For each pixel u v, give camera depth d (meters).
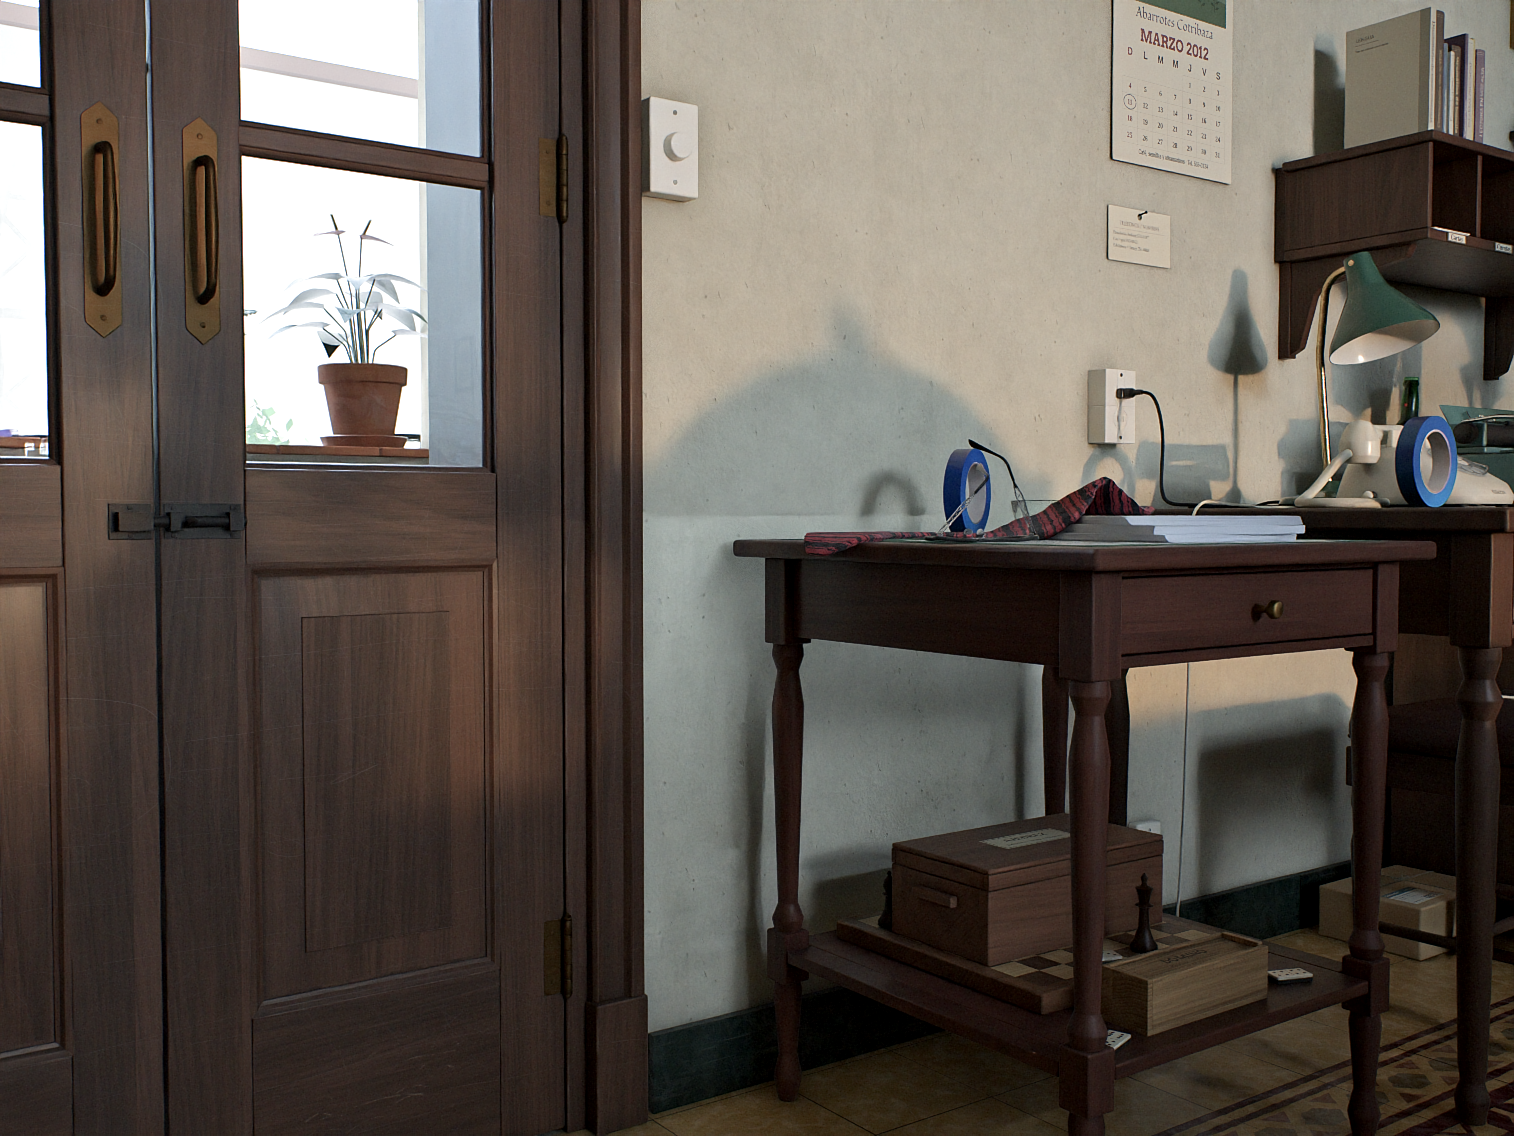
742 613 1.870
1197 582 1.491
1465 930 1.762
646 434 1.776
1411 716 2.112
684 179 1.761
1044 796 2.128
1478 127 2.481
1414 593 1.814
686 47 1.792
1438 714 2.127
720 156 1.827
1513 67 2.967
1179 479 2.382
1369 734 1.697
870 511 1.992
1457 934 1.775
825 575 1.747
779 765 1.817
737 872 1.879
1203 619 1.499
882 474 2.003
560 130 1.696
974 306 2.096
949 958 1.705
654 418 1.782
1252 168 2.469
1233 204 2.442
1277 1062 1.969
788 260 1.895
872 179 1.975
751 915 1.894
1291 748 2.590
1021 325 2.154
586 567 1.727
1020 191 2.143
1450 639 1.762
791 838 1.820
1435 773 2.081
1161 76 2.313
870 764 2.007
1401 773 2.121
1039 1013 1.580
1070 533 1.672
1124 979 1.540
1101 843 1.413
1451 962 2.410
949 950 1.727
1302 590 1.600
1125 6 2.258
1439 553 1.787
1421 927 2.414
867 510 1.989
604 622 1.731
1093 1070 1.414
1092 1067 1.413
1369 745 1.698
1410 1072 1.936
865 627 1.688
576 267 1.710
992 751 2.147
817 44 1.912
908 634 1.627
